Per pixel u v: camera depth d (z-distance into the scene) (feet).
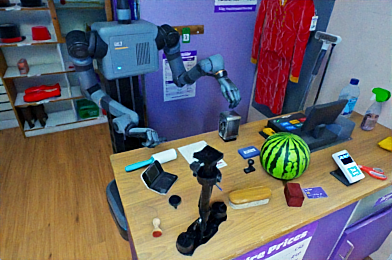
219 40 7.004
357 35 4.993
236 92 3.913
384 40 4.577
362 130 4.667
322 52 5.015
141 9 5.760
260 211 3.006
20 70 7.995
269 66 6.996
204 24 6.586
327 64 5.265
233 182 3.402
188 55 6.826
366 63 4.941
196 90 7.500
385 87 4.714
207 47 6.953
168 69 6.778
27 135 9.090
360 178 3.371
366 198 3.705
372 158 3.959
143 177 3.177
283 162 3.150
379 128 4.751
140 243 2.604
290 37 5.936
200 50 6.907
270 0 6.282
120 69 3.934
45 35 8.034
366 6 4.741
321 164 3.790
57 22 7.676
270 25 6.435
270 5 6.312
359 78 5.122
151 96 6.962
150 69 4.229
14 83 8.965
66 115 9.868
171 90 7.135
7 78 7.896
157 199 3.106
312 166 3.743
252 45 7.232
